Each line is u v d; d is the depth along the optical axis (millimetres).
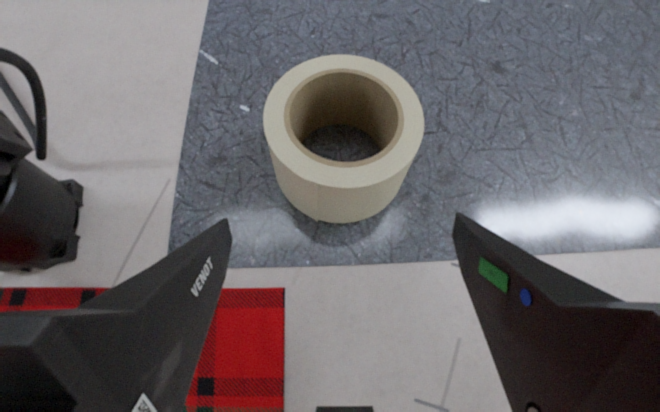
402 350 185
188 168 225
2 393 57
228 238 127
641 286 197
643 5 292
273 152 173
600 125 241
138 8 286
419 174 224
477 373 180
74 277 198
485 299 101
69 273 199
